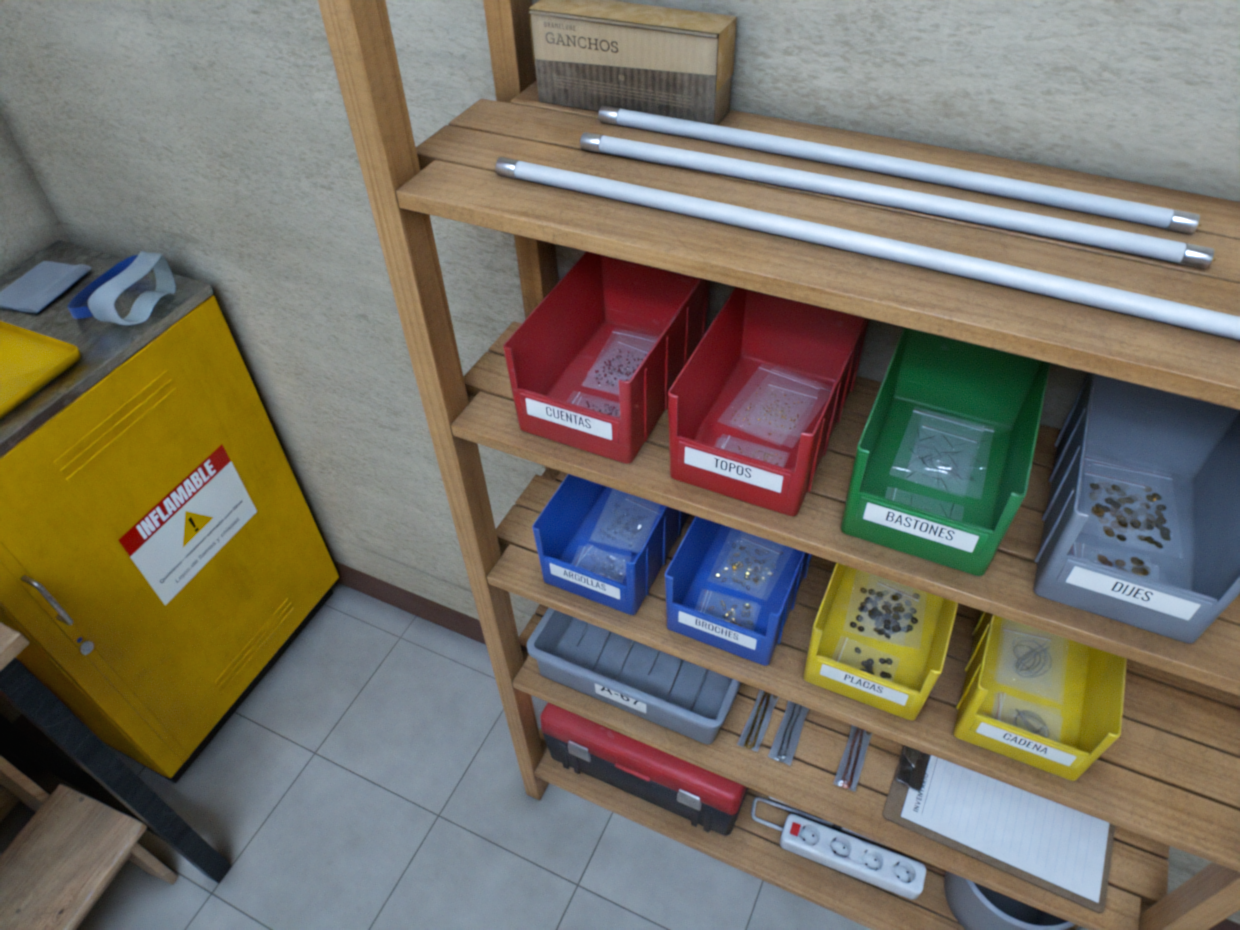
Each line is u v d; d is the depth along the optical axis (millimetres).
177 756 1770
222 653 1807
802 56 820
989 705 1055
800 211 739
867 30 779
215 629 1765
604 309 1115
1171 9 668
